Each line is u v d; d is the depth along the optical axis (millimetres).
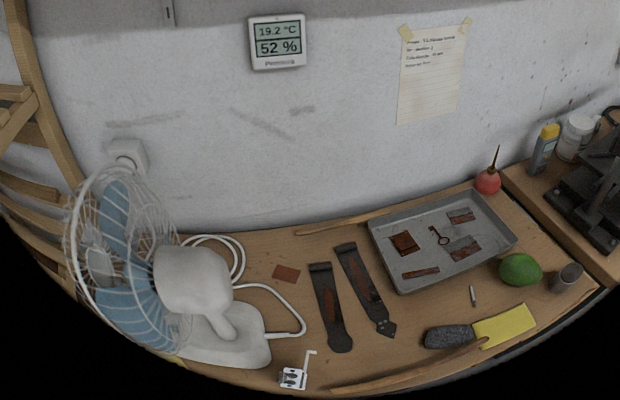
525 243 489
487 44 643
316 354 290
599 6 747
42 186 377
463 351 237
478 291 399
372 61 576
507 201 627
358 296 426
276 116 553
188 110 507
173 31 471
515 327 268
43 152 437
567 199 567
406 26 576
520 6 647
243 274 466
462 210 620
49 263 291
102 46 442
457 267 469
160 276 211
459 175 735
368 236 578
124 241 228
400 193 691
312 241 566
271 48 495
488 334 275
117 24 443
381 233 583
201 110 513
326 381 212
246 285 436
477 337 279
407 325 351
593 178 577
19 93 324
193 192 548
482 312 344
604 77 855
